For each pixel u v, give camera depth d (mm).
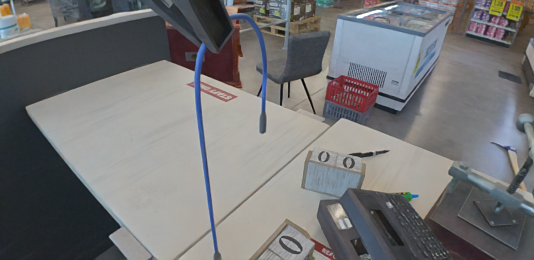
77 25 929
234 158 703
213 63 1535
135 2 4671
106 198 572
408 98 2894
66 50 934
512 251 431
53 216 1109
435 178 670
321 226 512
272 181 640
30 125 921
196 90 232
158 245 489
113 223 1393
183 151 718
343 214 481
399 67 2573
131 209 553
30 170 972
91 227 1290
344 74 2959
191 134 784
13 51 794
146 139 755
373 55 2679
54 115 839
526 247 436
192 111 891
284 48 4520
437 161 727
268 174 659
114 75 1112
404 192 597
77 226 1224
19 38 808
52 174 1050
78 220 1218
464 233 467
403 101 2679
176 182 624
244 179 642
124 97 954
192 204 573
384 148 767
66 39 919
